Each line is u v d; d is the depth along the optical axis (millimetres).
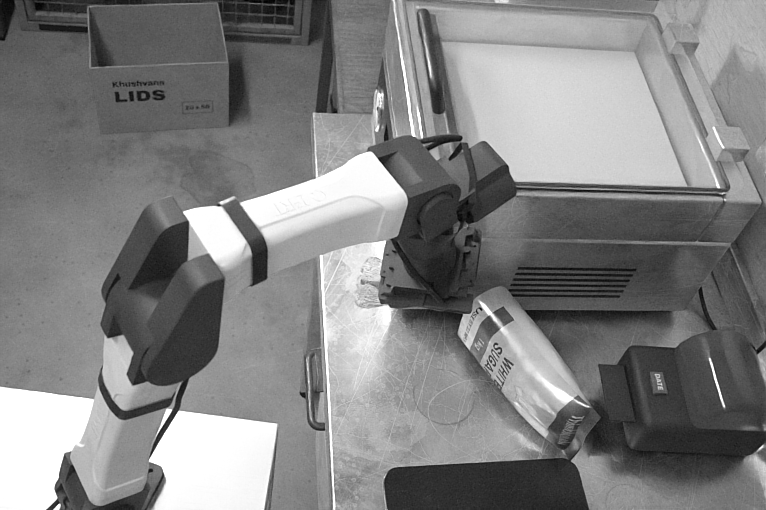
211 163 2464
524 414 1087
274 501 1892
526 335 1075
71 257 2207
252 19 2819
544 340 1078
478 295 1159
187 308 648
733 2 1297
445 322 1189
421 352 1154
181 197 2374
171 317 658
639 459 1101
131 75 2336
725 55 1316
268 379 2071
